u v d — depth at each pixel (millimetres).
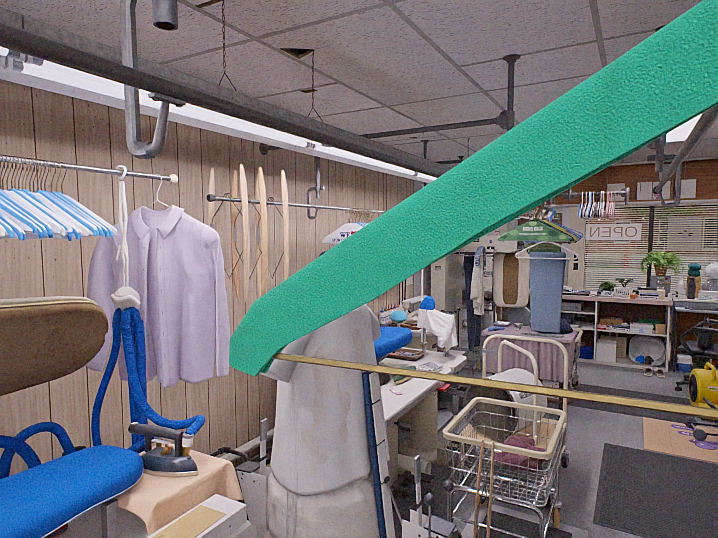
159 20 543
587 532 2724
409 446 3719
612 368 5992
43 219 1310
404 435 4022
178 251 1782
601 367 6037
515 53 2173
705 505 2990
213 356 1833
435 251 127
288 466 1705
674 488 3184
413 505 2992
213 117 1680
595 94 108
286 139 2033
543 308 3560
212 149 2611
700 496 3091
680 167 1921
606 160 108
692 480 3287
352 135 2338
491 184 119
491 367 4489
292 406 1686
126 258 1659
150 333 1897
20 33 417
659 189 1869
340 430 1696
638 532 2722
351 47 2086
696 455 3648
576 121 110
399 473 3365
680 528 2759
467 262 5215
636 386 5293
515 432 2858
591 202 4443
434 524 1681
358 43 2043
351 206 3907
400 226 130
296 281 147
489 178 119
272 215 3060
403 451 3673
